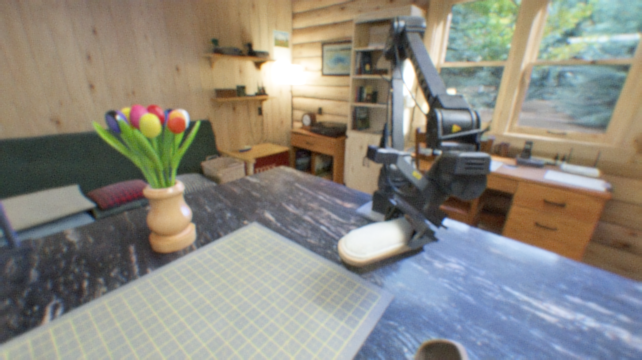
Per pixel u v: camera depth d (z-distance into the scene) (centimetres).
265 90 330.4
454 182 40.9
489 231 247.6
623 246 191.7
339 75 318.5
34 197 157.5
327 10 311.3
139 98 244.0
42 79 196.1
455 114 45.2
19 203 150.6
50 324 45.8
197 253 64.9
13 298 51.3
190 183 211.8
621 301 53.2
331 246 69.1
